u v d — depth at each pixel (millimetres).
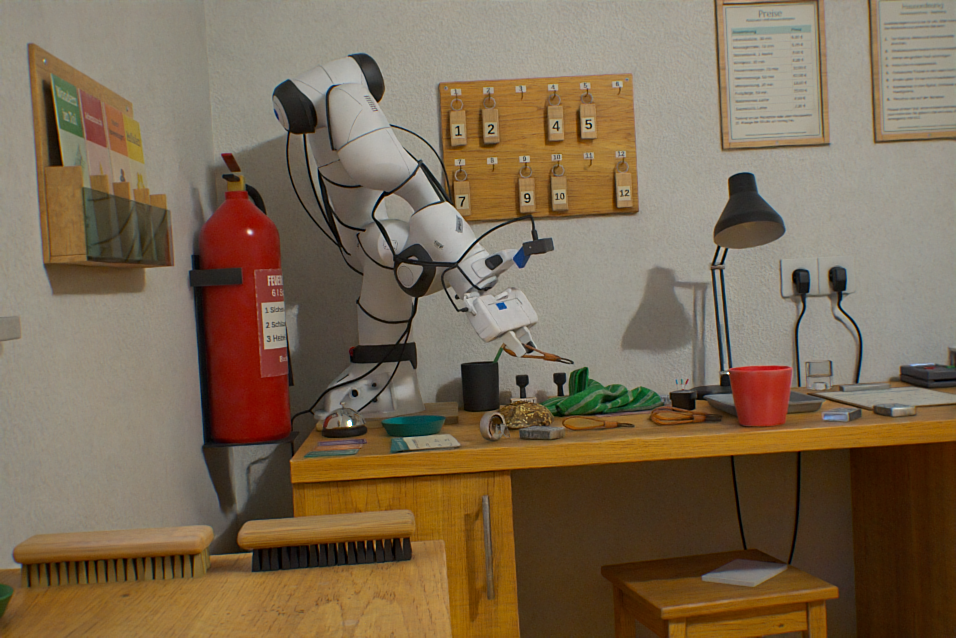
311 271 2609
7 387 1243
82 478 1489
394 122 2604
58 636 857
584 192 2617
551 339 2643
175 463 2026
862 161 2663
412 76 2602
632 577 2314
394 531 1022
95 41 1668
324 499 1977
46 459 1355
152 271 1936
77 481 1467
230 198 2278
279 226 2601
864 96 2657
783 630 2177
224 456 2500
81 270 1536
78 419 1486
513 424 2182
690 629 2136
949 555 2177
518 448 1975
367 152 2174
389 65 2599
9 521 1227
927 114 2662
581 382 2448
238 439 2245
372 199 2405
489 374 2514
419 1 2596
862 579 2634
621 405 2362
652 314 2652
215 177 2586
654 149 2637
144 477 1805
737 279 2659
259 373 2246
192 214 2302
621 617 2384
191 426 2177
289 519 1049
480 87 2595
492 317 2063
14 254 1288
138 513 1756
